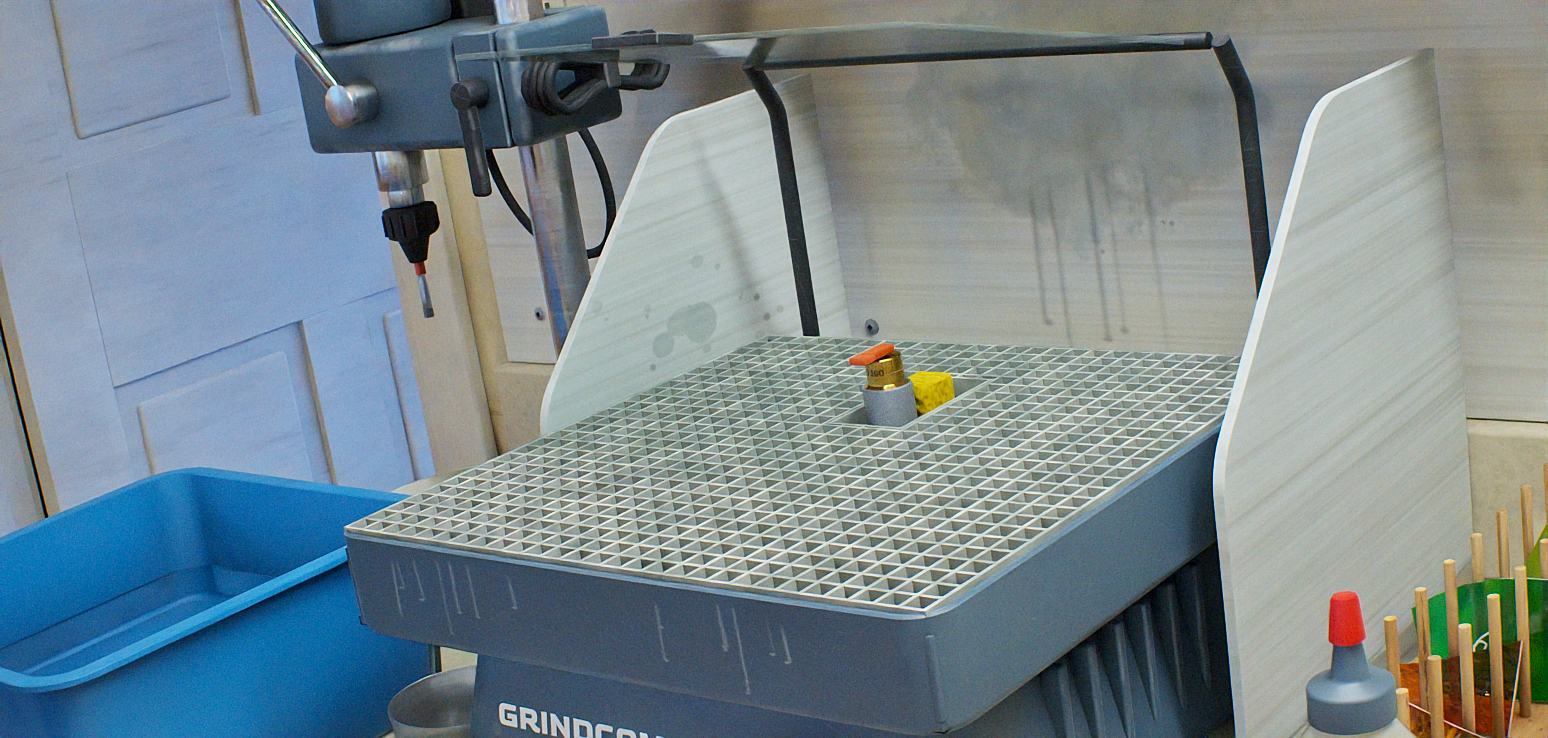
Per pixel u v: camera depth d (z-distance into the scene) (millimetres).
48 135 2452
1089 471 976
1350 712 768
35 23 2429
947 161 1372
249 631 1155
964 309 1397
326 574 1193
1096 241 1319
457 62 1296
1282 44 1201
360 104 1337
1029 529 914
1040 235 1344
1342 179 1043
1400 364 1104
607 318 1269
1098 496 937
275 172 2695
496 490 1092
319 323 2758
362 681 1224
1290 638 1020
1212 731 1082
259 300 2687
